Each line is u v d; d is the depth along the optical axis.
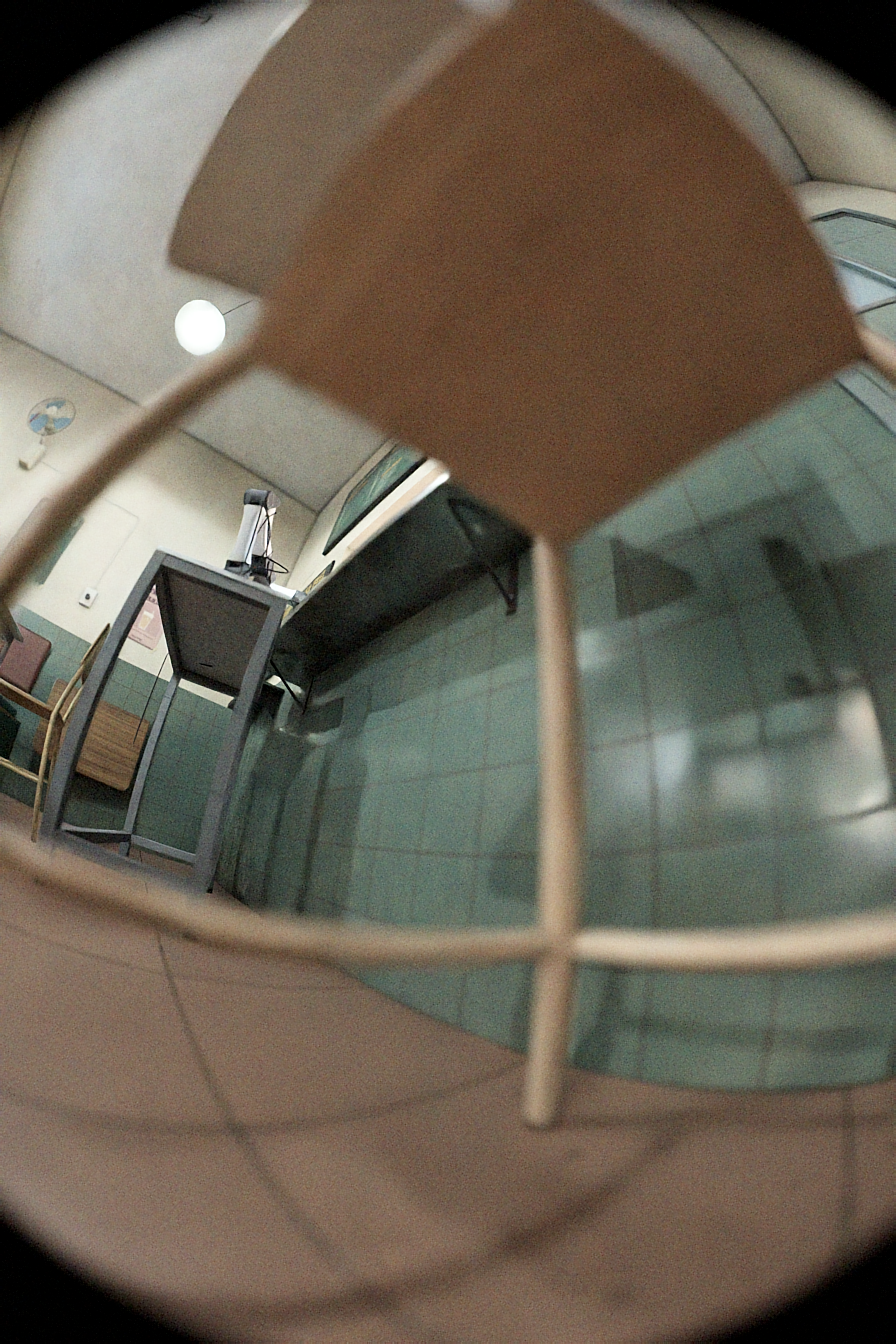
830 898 0.251
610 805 0.497
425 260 0.151
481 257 0.148
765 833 0.337
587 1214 0.089
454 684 0.852
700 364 0.181
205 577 0.909
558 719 0.318
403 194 0.112
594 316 0.172
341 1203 0.097
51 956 0.256
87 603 1.769
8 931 0.232
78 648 1.713
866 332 0.110
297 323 0.185
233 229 0.199
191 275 0.236
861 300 0.630
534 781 0.604
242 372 0.226
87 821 1.530
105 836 0.856
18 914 0.293
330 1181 0.118
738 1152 0.108
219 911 0.158
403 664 1.045
